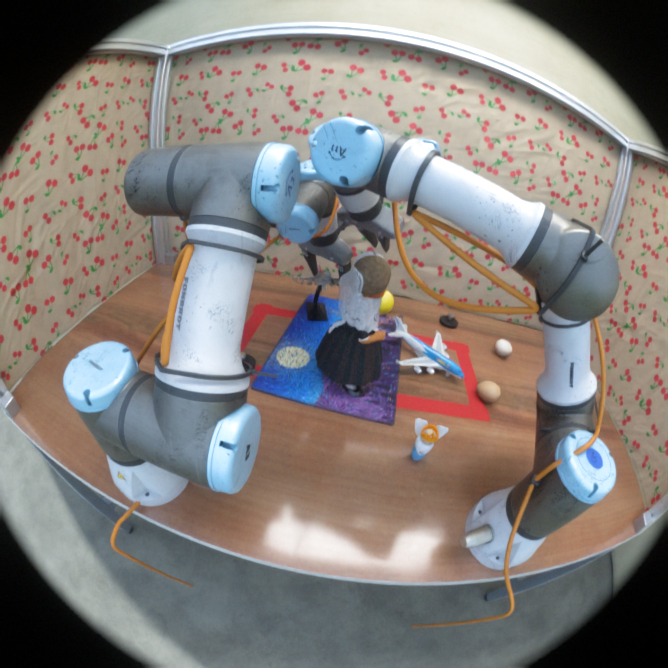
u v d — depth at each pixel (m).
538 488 0.246
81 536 0.650
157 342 0.573
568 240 0.161
